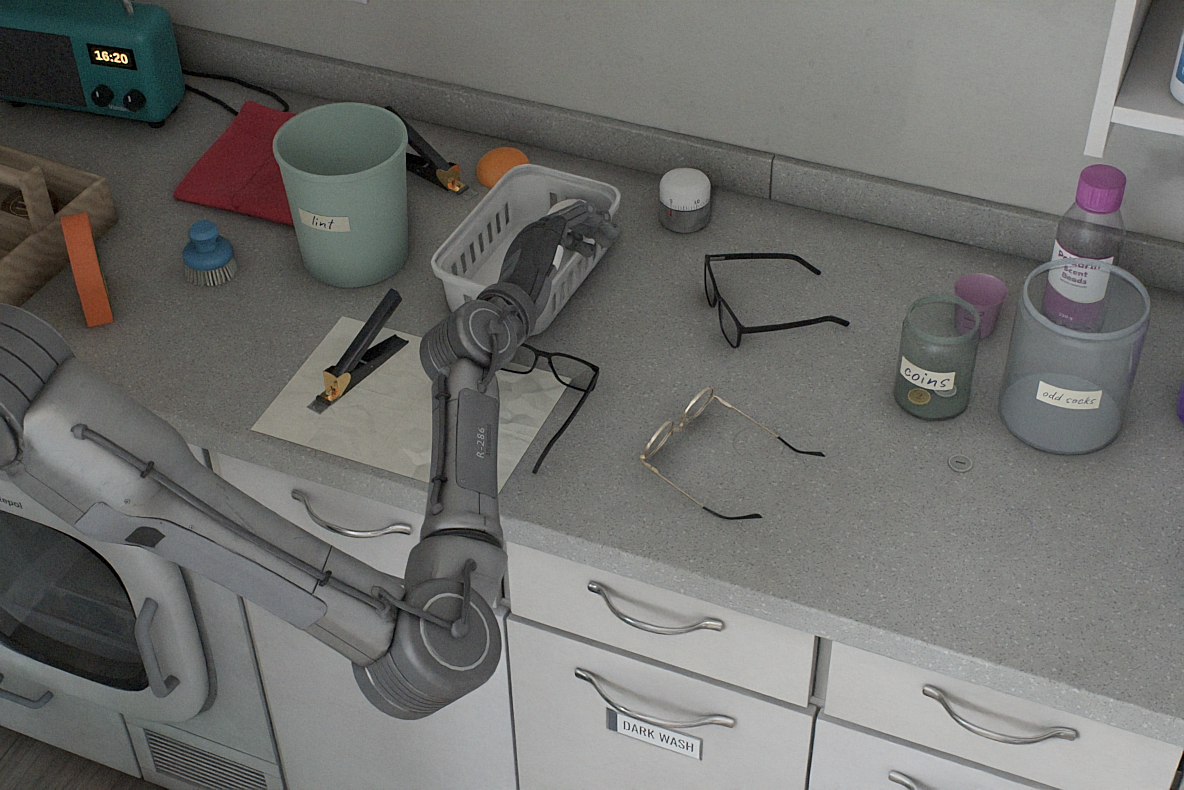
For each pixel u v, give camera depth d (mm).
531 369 1967
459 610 1502
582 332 2033
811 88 2103
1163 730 1619
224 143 2302
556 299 2027
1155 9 1790
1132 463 1849
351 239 2049
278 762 2455
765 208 2200
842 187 2153
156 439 1394
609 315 2054
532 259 1778
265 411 1947
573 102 2266
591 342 2019
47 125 2387
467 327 1668
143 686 2459
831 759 1892
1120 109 1661
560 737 2082
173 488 1384
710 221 2183
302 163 2107
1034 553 1759
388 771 2302
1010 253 2115
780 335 2018
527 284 1754
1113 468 1844
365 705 2218
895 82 2051
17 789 2679
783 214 2190
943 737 1791
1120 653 1662
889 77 2050
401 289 2101
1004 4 1931
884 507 1812
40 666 2462
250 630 2251
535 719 2079
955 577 1739
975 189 2101
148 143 2348
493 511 1605
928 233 2145
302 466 1905
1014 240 2100
